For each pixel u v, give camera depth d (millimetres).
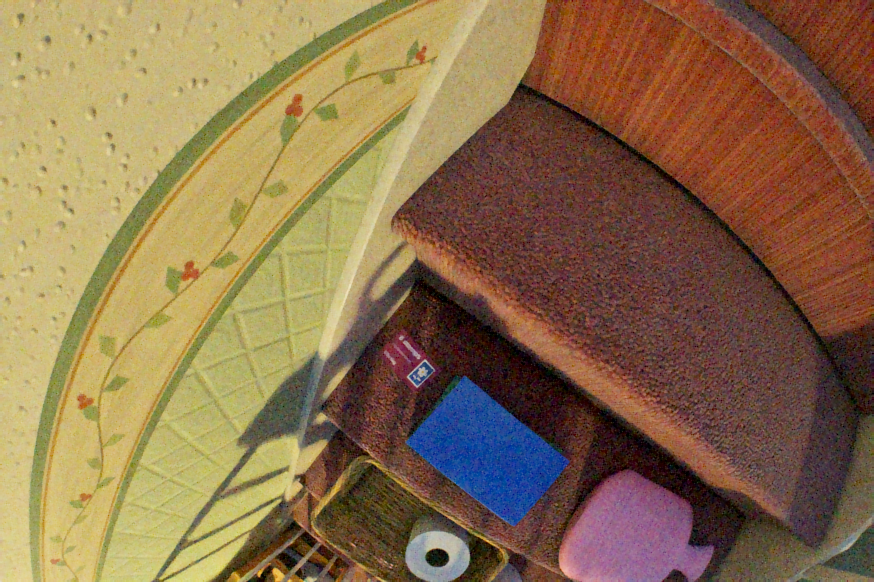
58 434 70
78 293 73
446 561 441
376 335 446
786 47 115
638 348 242
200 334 164
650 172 293
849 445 190
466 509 380
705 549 312
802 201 175
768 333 244
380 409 418
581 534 330
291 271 220
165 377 148
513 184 283
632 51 206
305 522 700
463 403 379
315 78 129
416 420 414
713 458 217
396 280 384
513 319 350
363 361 436
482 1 162
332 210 220
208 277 149
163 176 92
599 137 304
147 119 70
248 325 208
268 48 96
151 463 159
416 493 448
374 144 209
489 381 429
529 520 374
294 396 355
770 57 104
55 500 62
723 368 235
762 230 241
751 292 257
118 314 99
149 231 99
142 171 81
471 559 503
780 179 184
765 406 222
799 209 183
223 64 84
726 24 113
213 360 189
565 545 334
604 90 265
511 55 244
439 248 267
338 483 450
